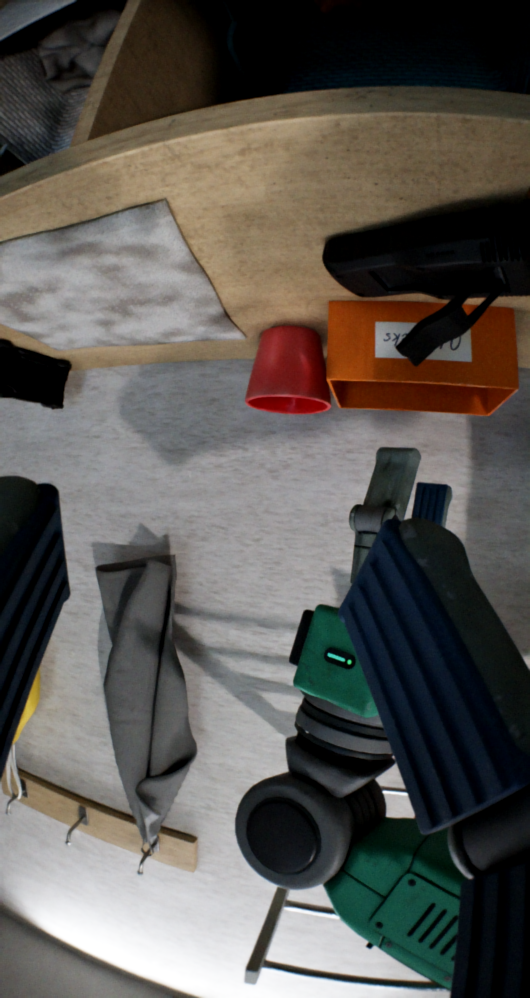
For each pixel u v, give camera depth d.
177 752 0.673
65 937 0.832
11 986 0.640
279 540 0.671
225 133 0.212
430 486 0.282
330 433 0.650
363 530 0.232
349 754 0.210
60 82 0.634
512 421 0.571
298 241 0.337
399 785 0.608
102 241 0.335
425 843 0.180
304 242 0.338
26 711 0.738
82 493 0.774
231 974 0.687
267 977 0.662
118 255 0.361
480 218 0.240
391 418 0.624
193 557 0.711
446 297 0.319
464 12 0.465
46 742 0.809
